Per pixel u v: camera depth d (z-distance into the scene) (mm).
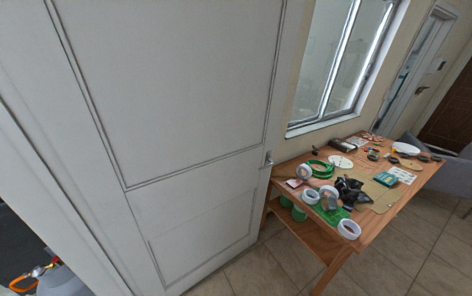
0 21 334
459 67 3016
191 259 1153
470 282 1425
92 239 699
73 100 447
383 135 3035
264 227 1786
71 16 388
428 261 1557
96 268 791
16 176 488
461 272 1488
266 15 652
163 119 613
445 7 1792
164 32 498
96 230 701
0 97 406
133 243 786
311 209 1078
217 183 925
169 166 718
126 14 437
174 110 621
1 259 1016
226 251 1372
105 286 875
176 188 779
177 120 645
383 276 1439
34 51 374
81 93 449
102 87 477
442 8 1771
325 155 1634
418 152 1690
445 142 3367
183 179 778
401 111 2756
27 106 436
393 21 1518
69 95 438
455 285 1403
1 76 392
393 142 1811
